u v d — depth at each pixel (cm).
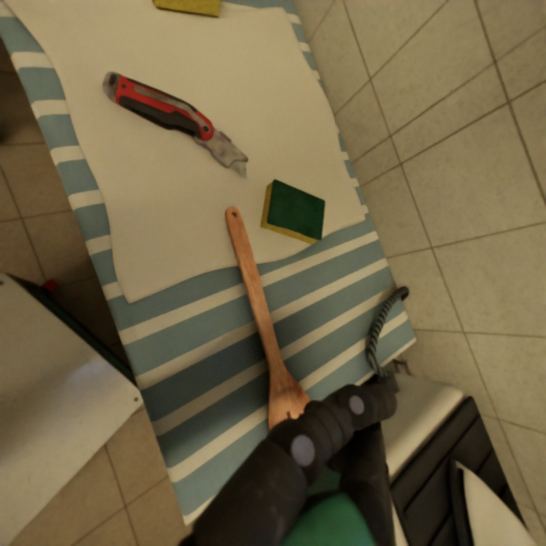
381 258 43.8
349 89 50.6
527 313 38.8
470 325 45.6
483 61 34.6
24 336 66.0
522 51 31.9
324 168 41.4
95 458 91.6
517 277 38.4
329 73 53.1
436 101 39.9
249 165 35.4
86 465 90.3
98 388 70.6
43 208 96.2
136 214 28.2
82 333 80.0
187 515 26.2
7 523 60.6
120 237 27.1
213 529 11.0
